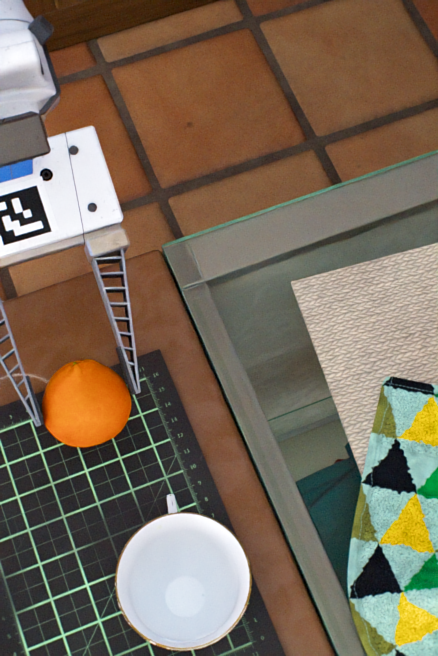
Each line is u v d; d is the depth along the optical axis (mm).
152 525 639
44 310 776
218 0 2095
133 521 706
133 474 720
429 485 712
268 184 1906
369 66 2021
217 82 2003
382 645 671
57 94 639
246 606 616
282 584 691
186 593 679
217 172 1922
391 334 765
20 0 640
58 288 783
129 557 636
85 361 647
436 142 1948
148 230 1864
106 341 765
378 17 2074
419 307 774
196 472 721
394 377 746
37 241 628
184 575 684
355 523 703
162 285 785
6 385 750
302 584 693
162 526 644
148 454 726
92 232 646
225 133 1953
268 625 677
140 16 2041
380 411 735
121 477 719
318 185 1906
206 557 670
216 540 651
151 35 2051
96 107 1977
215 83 2002
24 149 557
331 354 758
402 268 788
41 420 630
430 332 766
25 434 731
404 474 715
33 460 723
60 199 632
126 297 643
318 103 1983
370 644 671
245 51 2036
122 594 623
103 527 704
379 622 673
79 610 680
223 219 1874
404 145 1945
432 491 710
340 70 2017
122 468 721
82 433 630
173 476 719
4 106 618
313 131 1962
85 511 708
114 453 726
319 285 781
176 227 1871
